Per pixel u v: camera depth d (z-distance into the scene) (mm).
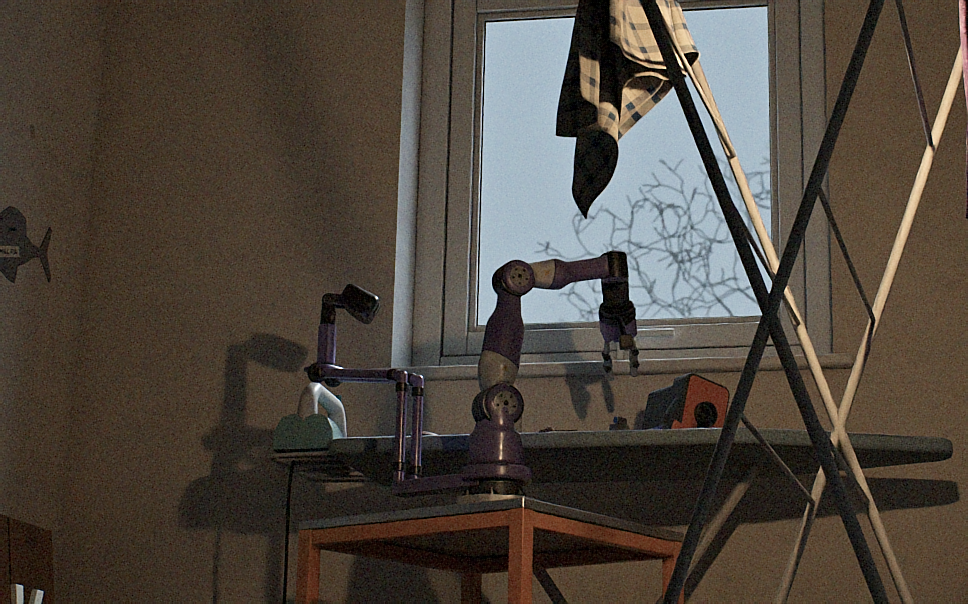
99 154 4422
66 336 4244
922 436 3668
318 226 4294
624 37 2344
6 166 4005
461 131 4478
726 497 3992
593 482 4042
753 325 4248
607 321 3747
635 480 3959
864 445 3629
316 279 4259
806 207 2040
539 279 3590
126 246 4349
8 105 4025
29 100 4119
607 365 3810
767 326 2014
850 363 3999
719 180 2068
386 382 3670
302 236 4292
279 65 4418
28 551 3996
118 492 4190
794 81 4392
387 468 3840
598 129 2358
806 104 4364
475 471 3434
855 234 4107
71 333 4269
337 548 3425
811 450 3645
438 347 4333
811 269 4256
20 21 4094
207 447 4188
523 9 4546
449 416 4128
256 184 4344
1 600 3843
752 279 2031
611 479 3949
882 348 4031
